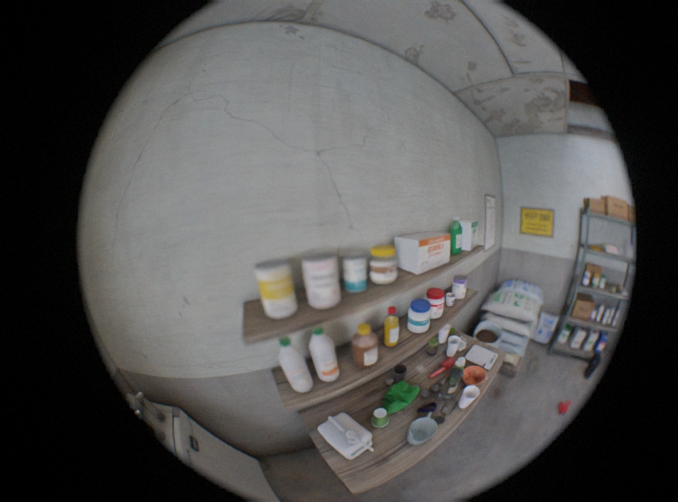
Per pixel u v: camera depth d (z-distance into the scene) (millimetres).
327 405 673
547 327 1116
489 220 1524
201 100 283
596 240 566
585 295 656
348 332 715
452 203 1036
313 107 509
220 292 433
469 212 1205
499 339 994
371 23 390
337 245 638
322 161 565
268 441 504
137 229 234
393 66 664
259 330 343
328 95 526
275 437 535
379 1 210
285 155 495
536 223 1451
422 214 871
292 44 378
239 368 464
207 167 367
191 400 295
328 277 449
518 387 786
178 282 346
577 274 872
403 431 473
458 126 1056
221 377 415
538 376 728
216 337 421
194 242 376
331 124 557
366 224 693
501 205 1869
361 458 335
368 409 643
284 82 427
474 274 1434
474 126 1257
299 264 571
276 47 351
